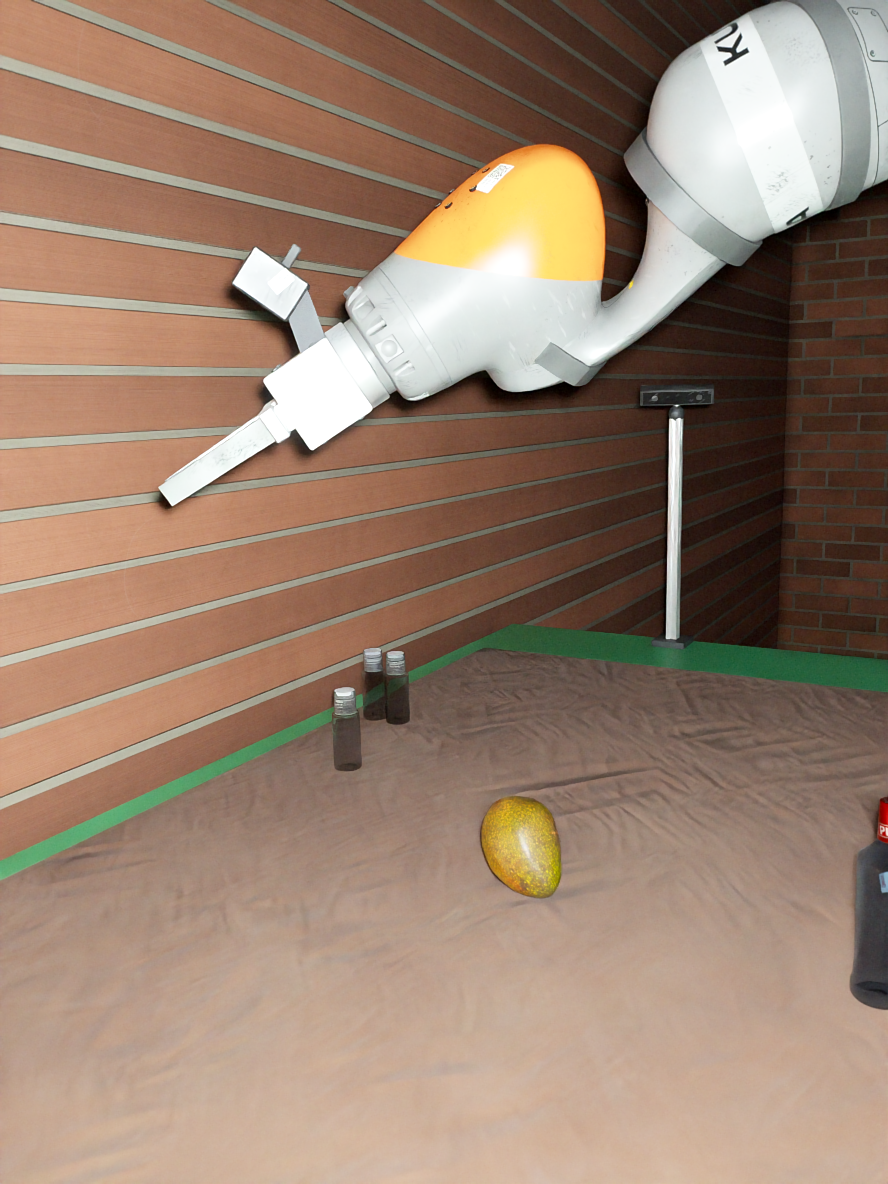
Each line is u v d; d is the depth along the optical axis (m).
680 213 0.661
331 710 1.490
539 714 1.442
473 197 0.708
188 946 0.850
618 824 1.067
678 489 1.759
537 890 0.898
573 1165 0.597
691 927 0.858
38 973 0.815
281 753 1.310
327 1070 0.688
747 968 0.795
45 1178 0.598
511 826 0.907
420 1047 0.709
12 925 0.892
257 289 0.714
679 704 1.470
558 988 0.775
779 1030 0.717
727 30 0.643
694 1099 0.650
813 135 0.621
